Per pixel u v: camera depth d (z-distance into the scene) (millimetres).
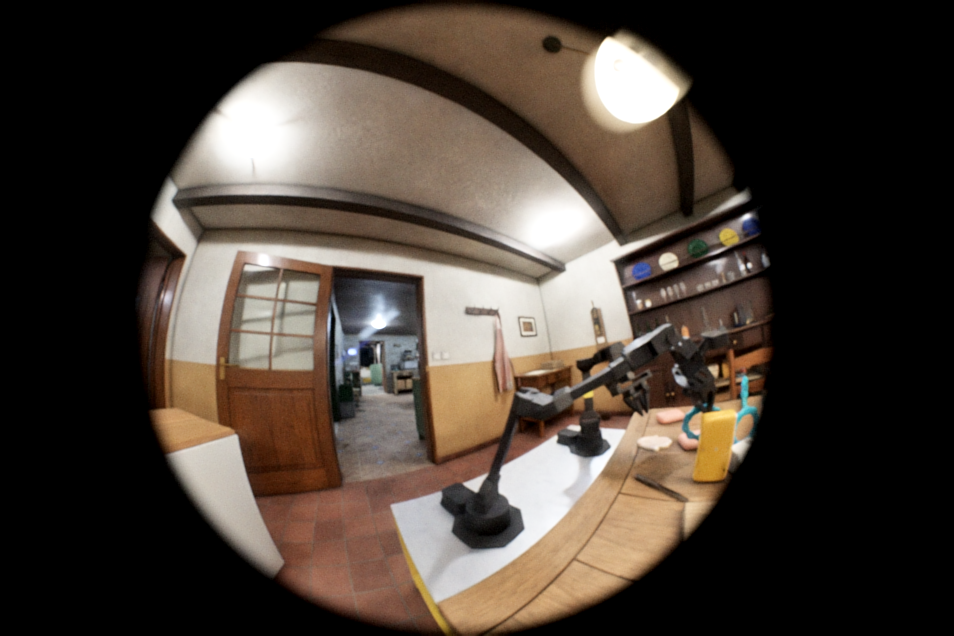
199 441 211
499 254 2411
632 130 584
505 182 1273
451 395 1878
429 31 240
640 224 1566
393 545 565
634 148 713
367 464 1525
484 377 2138
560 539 146
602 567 68
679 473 142
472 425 1906
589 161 961
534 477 552
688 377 189
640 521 106
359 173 1044
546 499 410
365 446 1973
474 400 1997
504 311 2566
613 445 586
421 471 1456
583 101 527
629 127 573
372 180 1133
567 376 2417
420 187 1282
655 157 698
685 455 171
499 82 520
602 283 2199
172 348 531
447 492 476
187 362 624
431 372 1834
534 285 3131
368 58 293
